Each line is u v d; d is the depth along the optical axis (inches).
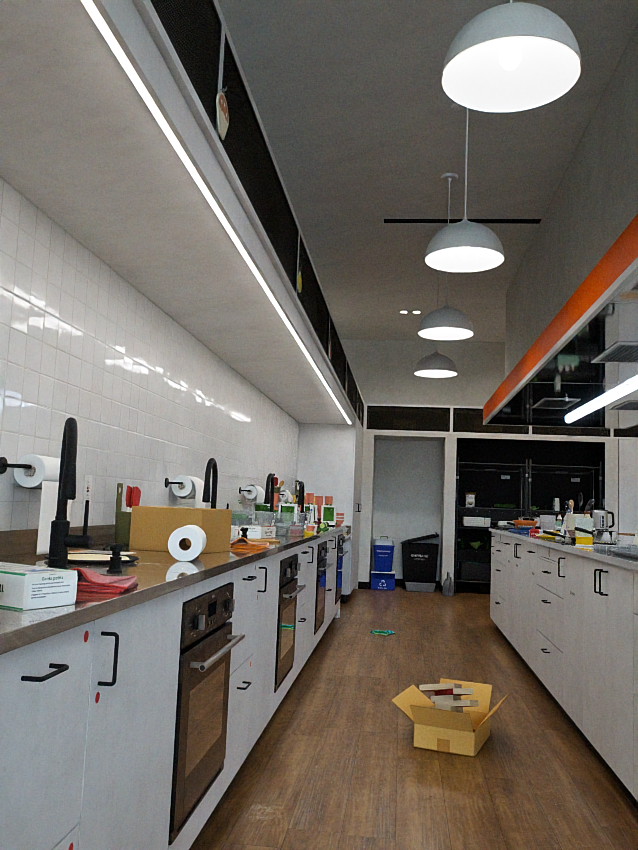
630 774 111.07
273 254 125.22
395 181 228.69
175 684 79.85
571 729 156.65
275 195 126.76
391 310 378.95
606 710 124.76
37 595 52.29
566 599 157.14
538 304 255.20
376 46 161.97
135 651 67.38
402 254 294.40
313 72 172.71
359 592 388.24
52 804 51.88
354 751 136.91
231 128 94.75
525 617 207.39
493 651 240.20
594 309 143.30
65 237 108.36
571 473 420.63
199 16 86.56
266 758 131.23
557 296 223.04
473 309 370.66
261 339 175.35
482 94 95.76
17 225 95.03
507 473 428.61
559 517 405.00
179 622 80.62
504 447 431.94
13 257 94.30
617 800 118.54
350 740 143.22
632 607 112.50
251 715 122.34
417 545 412.71
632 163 151.01
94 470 120.99
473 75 94.65
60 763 52.93
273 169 125.38
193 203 96.29
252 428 245.61
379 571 407.34
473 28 83.38
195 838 89.83
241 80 98.41
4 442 93.49
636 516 394.35
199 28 79.48
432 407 411.29
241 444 229.72
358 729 150.47
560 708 170.81
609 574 125.40
